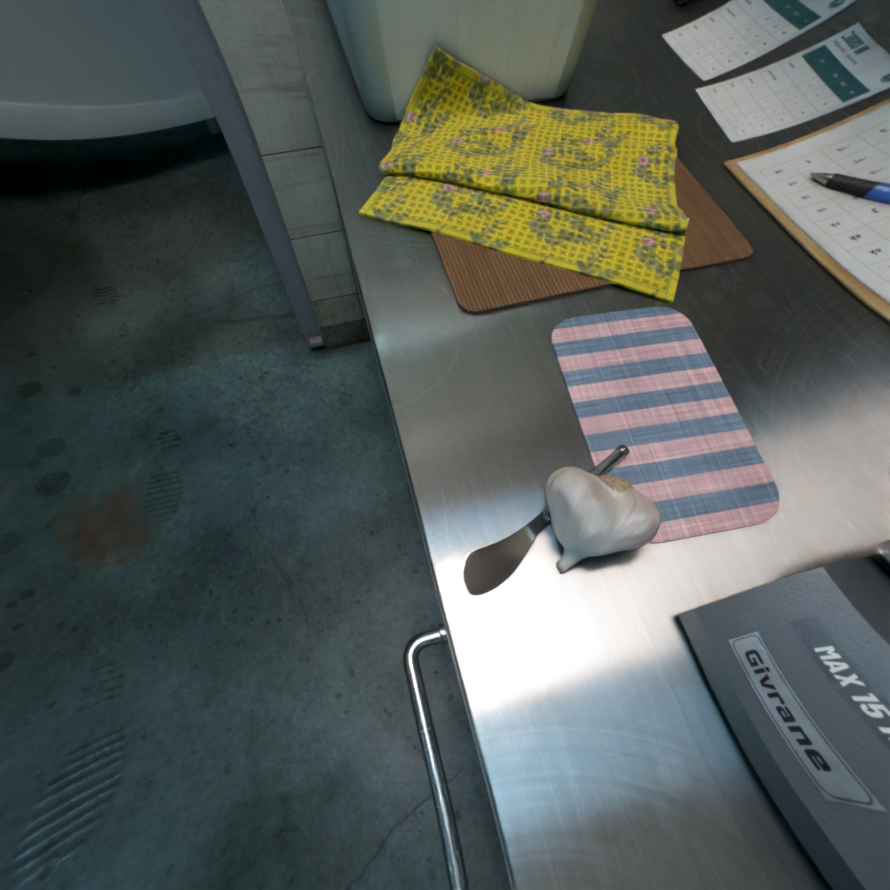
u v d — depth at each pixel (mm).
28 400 1343
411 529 1182
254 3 759
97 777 946
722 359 376
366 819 906
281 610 1087
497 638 276
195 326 1484
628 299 405
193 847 897
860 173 474
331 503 1212
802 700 222
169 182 1823
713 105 549
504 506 314
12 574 1120
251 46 787
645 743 252
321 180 992
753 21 608
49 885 902
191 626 1066
